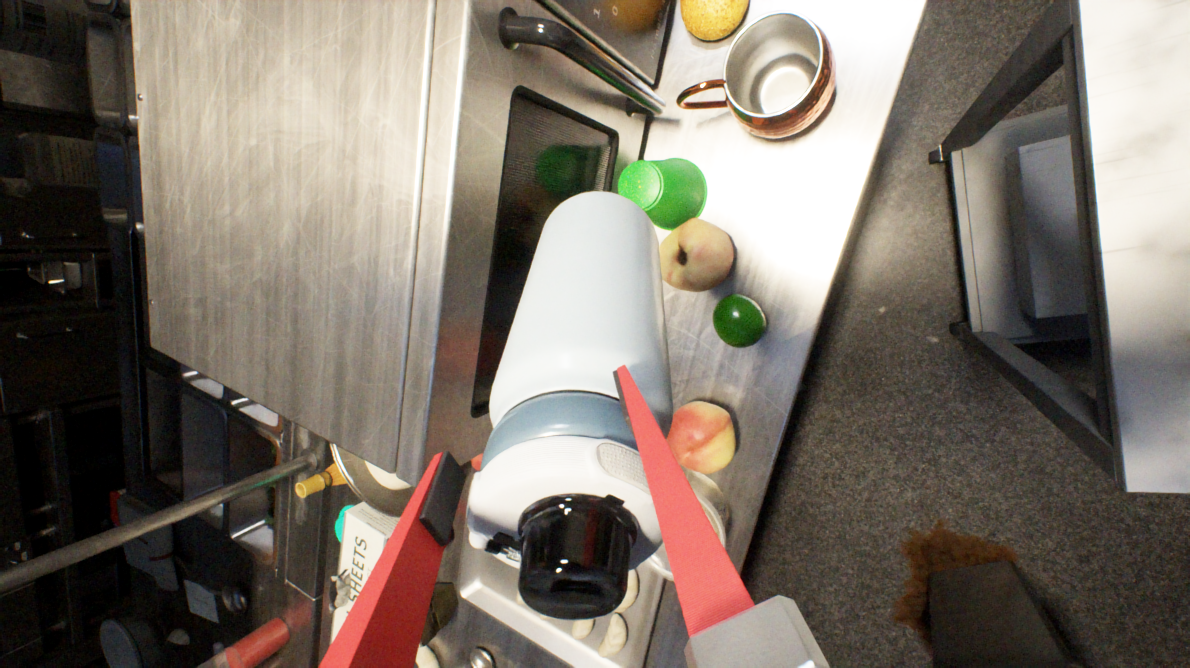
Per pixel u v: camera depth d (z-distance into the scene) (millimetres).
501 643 843
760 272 564
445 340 381
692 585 77
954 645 1093
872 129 497
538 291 214
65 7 913
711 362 606
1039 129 968
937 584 1317
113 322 2308
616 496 144
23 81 1747
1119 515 1190
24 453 2401
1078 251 894
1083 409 574
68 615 2501
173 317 519
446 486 154
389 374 398
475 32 323
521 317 207
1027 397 727
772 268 558
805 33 480
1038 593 1284
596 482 140
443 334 377
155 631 1353
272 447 1144
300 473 1011
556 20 388
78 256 2162
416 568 127
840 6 493
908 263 1282
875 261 1312
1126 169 428
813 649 60
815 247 536
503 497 145
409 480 409
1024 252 948
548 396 162
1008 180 987
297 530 1048
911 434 1344
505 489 143
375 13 344
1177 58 405
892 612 1442
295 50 382
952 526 1340
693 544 84
